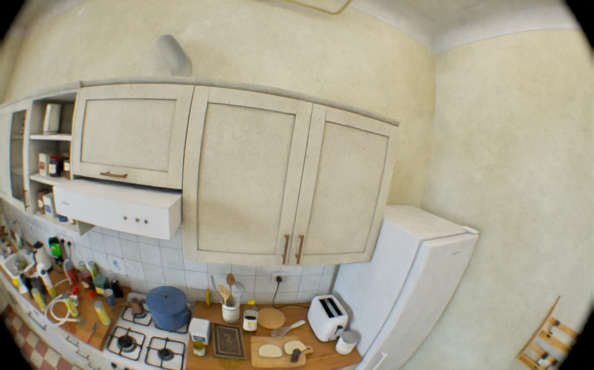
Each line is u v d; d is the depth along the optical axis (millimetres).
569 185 281
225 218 747
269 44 940
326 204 842
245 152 722
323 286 1309
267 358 757
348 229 896
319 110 753
